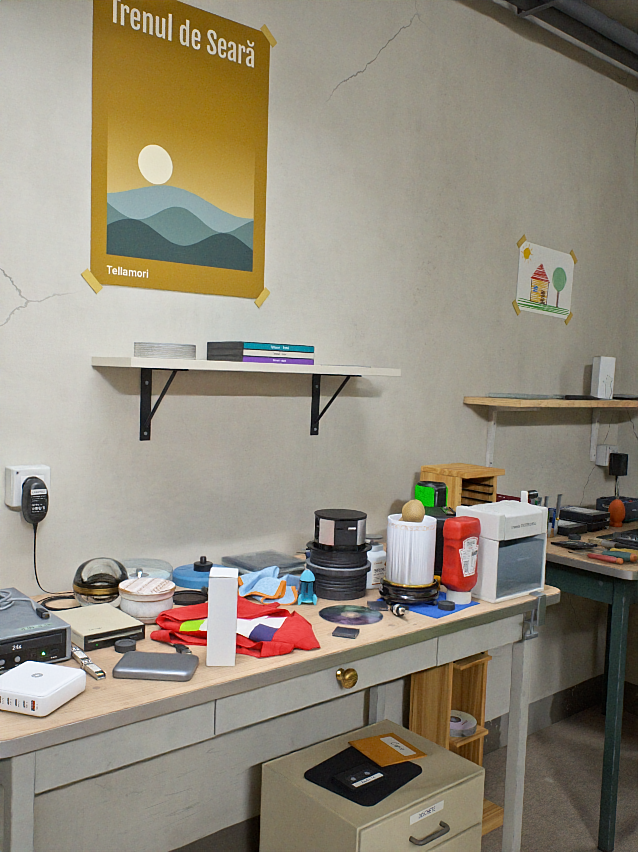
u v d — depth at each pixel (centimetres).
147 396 163.6
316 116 187.3
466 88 220.6
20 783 99.4
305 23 183.2
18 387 146.8
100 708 102.4
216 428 175.5
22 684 101.5
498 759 246.0
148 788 170.9
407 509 151.6
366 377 203.9
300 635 127.1
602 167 267.6
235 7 170.9
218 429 175.9
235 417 178.6
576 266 261.9
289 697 127.7
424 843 154.4
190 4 163.9
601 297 273.1
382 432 209.1
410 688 223.6
